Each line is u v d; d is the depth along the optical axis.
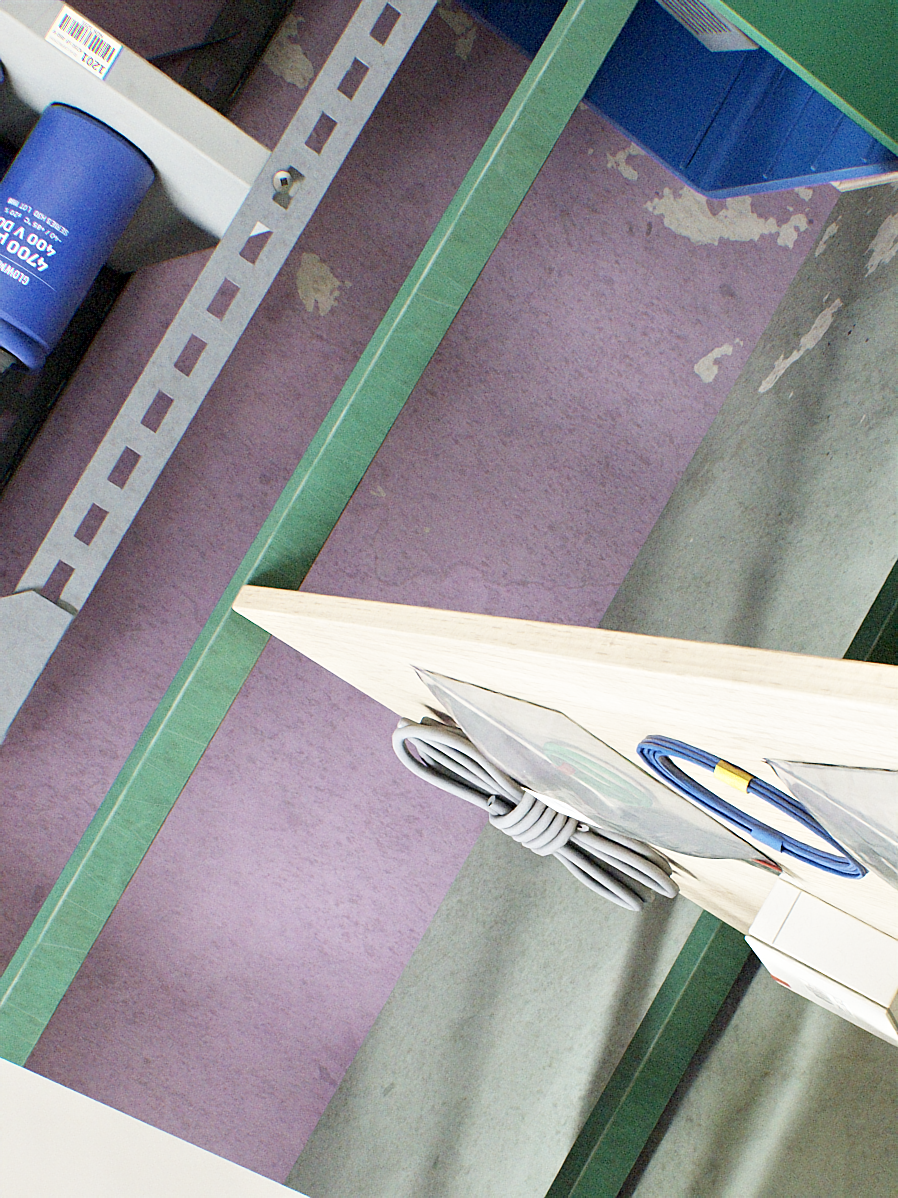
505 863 2.104
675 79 2.075
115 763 2.050
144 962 2.078
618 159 2.152
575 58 1.568
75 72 1.538
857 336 2.061
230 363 2.048
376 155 2.073
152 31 1.994
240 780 2.091
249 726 2.089
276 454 2.071
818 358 2.101
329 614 1.367
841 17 1.606
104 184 1.609
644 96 2.066
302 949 2.128
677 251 2.182
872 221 2.150
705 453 2.191
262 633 1.535
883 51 1.620
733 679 0.946
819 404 2.055
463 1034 2.008
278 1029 2.128
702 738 1.081
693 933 1.694
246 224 1.572
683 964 1.684
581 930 1.933
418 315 1.549
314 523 1.540
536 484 2.158
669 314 2.186
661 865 1.513
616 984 1.846
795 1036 1.620
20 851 2.030
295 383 2.070
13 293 1.595
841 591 1.867
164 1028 2.091
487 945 2.054
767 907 1.340
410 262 2.094
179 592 2.054
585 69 1.571
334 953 2.139
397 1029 2.114
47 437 2.000
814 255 2.213
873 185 2.182
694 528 2.132
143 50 1.993
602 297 2.161
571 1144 1.783
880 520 1.873
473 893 2.126
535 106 1.562
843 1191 1.496
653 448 2.194
